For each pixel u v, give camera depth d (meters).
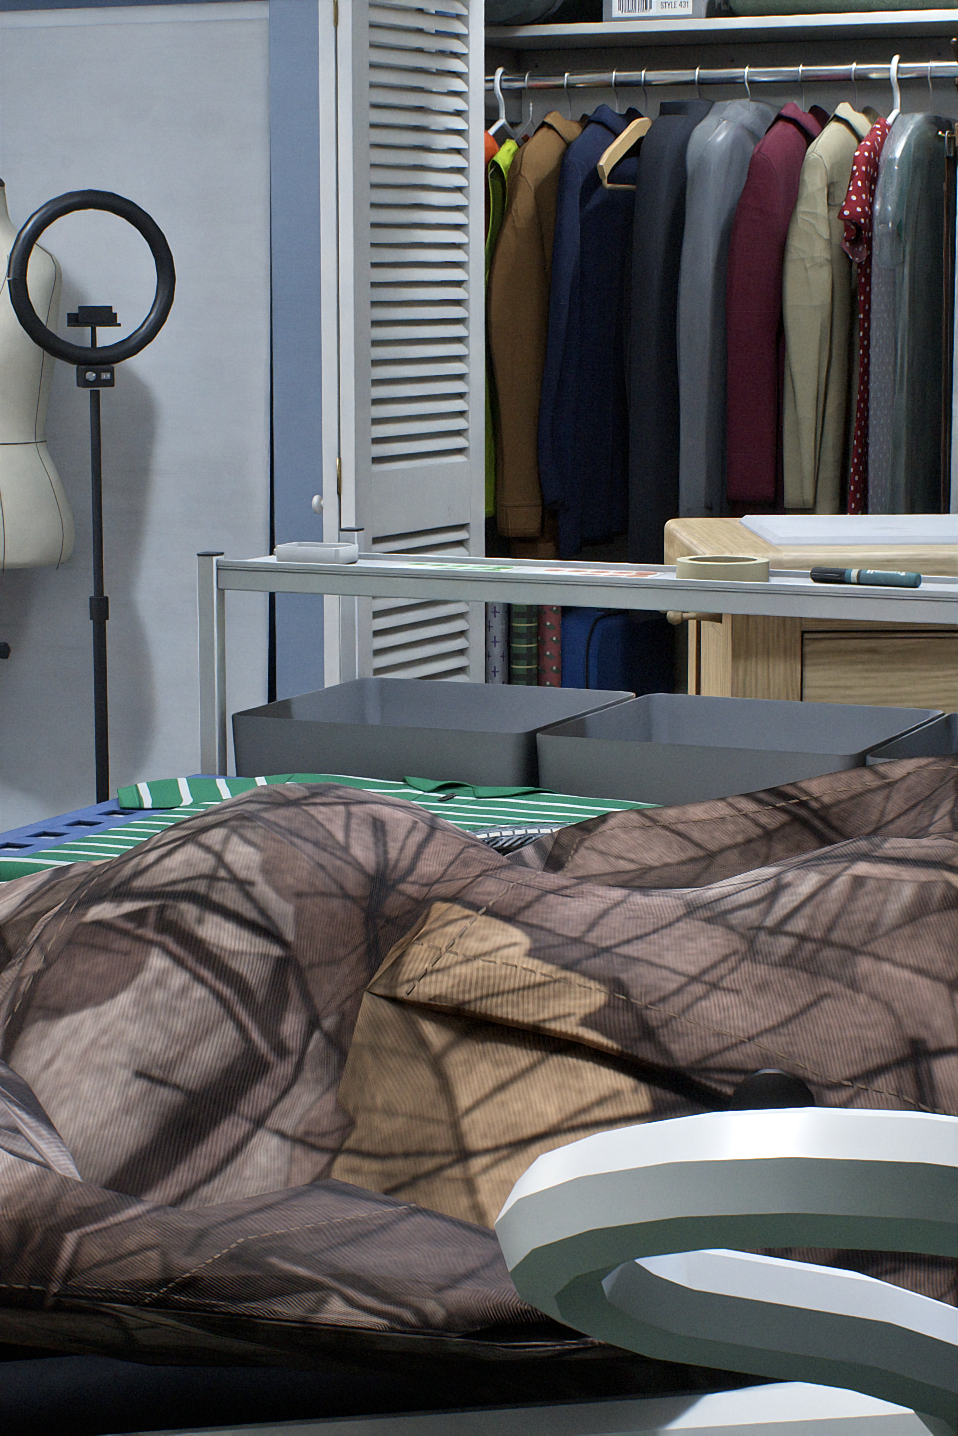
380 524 5.056
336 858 0.595
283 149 5.372
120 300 6.203
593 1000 0.532
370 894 0.588
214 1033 0.552
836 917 0.553
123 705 6.294
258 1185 0.531
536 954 0.544
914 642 3.920
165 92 6.106
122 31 6.129
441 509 5.238
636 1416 0.339
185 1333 0.385
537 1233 0.246
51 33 6.197
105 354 5.256
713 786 3.388
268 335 6.074
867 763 3.311
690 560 3.404
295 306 5.404
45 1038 0.554
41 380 5.837
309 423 5.425
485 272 5.562
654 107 5.919
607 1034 0.524
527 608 5.481
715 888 0.578
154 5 6.125
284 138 5.368
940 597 3.241
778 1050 0.525
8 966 0.590
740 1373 0.357
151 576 6.241
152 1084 0.543
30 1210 0.405
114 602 6.283
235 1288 0.359
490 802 3.363
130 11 6.128
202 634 3.612
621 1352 0.338
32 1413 0.577
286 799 0.610
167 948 0.563
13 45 6.237
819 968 0.543
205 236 6.107
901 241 5.144
